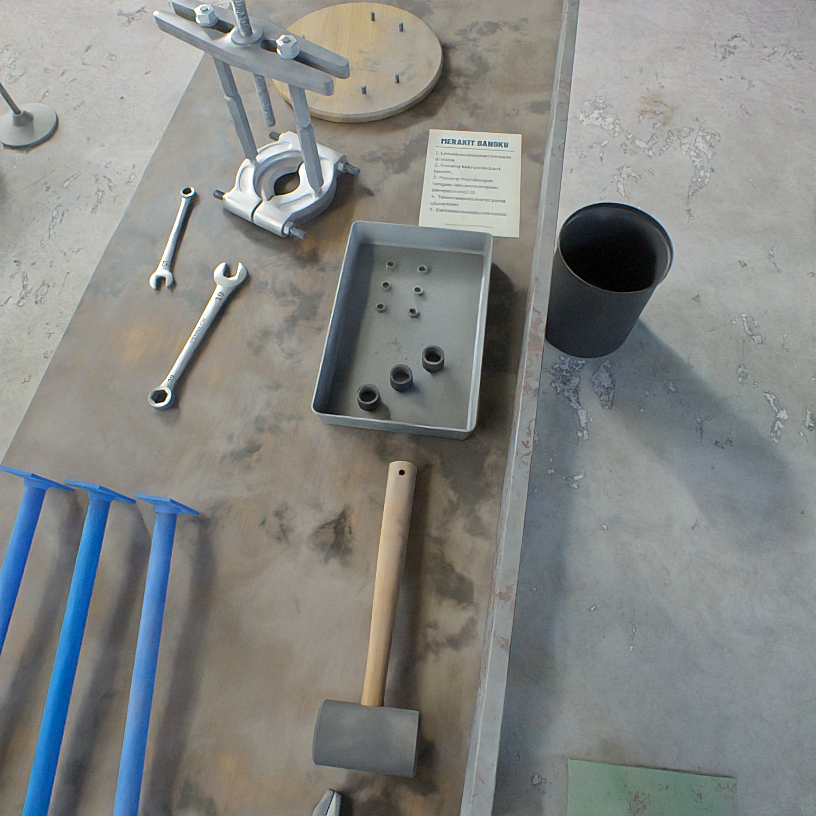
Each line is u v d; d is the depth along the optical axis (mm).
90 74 2220
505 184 902
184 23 696
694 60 2198
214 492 710
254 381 770
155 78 2203
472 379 762
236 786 584
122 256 858
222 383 770
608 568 1442
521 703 1324
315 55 667
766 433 1580
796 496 1507
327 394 756
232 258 853
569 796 1243
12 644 642
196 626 647
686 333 1711
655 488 1523
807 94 2116
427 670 626
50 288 1813
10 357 1715
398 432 738
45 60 2261
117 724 608
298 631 644
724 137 2031
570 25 934
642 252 1560
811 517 1485
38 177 2006
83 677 627
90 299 828
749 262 1811
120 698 619
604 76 2166
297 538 686
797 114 2074
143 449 734
